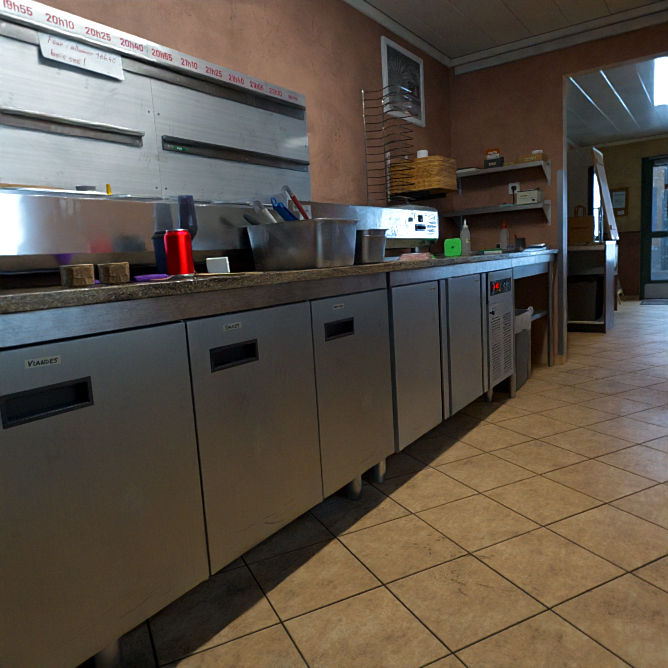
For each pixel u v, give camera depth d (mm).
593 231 5540
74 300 967
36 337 942
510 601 1399
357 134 3217
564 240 4018
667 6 3413
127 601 1102
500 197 4193
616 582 1450
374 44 3346
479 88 4164
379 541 1731
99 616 1052
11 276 1651
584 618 1318
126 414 1088
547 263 3958
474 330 2678
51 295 933
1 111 1595
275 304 1457
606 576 1479
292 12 2698
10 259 1218
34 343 970
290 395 1513
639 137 7897
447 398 2425
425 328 2217
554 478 2122
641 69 4761
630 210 8146
